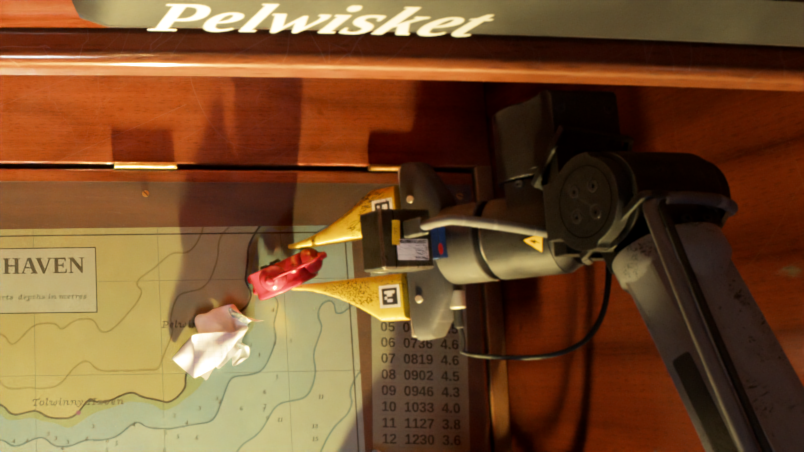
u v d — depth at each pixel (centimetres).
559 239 44.9
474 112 76.1
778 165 44.7
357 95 76.4
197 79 76.7
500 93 73.9
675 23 12.6
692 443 51.1
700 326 34.3
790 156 43.9
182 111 76.3
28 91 76.6
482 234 51.5
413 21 12.9
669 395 53.3
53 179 75.4
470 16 12.7
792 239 43.8
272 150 75.7
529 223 48.9
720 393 33.0
